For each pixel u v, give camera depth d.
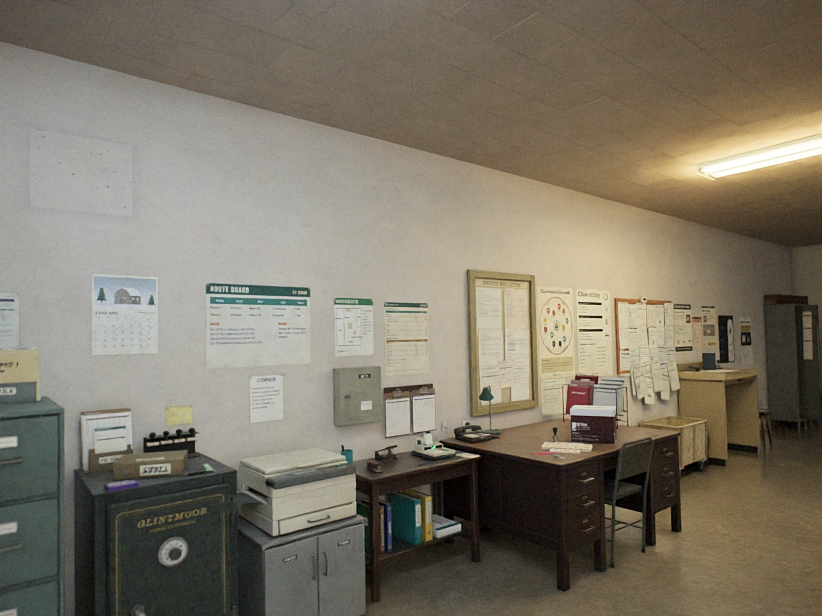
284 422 3.417
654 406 6.350
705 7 2.430
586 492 3.490
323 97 3.270
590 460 3.509
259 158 3.388
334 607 2.908
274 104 3.353
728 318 7.797
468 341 4.471
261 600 2.696
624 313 5.990
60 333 2.685
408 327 4.075
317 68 2.917
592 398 4.802
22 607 1.997
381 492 3.291
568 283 5.382
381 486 3.292
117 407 2.830
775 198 6.000
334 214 3.714
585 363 5.502
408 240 4.116
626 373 5.949
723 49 2.797
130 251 2.902
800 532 4.178
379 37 2.627
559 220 5.333
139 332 2.910
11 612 1.973
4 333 2.539
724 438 6.274
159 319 2.979
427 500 3.670
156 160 3.004
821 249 9.279
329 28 2.541
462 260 4.468
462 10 2.422
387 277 3.976
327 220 3.678
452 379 4.339
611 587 3.350
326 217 3.674
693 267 7.157
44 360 2.639
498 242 4.756
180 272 3.060
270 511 2.796
